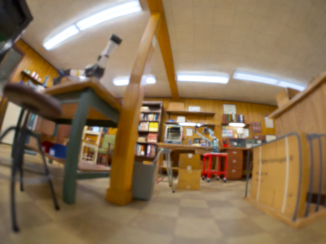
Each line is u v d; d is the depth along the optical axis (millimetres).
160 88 3535
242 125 3187
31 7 687
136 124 944
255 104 3460
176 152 3488
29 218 217
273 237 286
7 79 2375
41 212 301
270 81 2263
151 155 3289
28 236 138
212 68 2471
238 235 387
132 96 937
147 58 1055
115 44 733
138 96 948
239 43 1683
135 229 452
